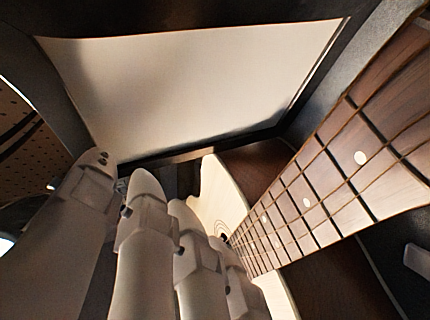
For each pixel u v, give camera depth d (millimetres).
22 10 104
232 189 265
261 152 300
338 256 231
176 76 169
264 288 253
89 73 140
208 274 66
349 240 242
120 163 241
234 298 75
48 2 103
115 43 130
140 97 173
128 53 139
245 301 71
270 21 149
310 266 222
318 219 130
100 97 159
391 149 82
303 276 217
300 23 169
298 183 139
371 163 91
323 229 128
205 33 147
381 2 177
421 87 72
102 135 193
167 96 183
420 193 79
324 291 215
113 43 130
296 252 161
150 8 115
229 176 265
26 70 121
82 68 136
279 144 315
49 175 620
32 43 112
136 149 230
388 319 223
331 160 109
